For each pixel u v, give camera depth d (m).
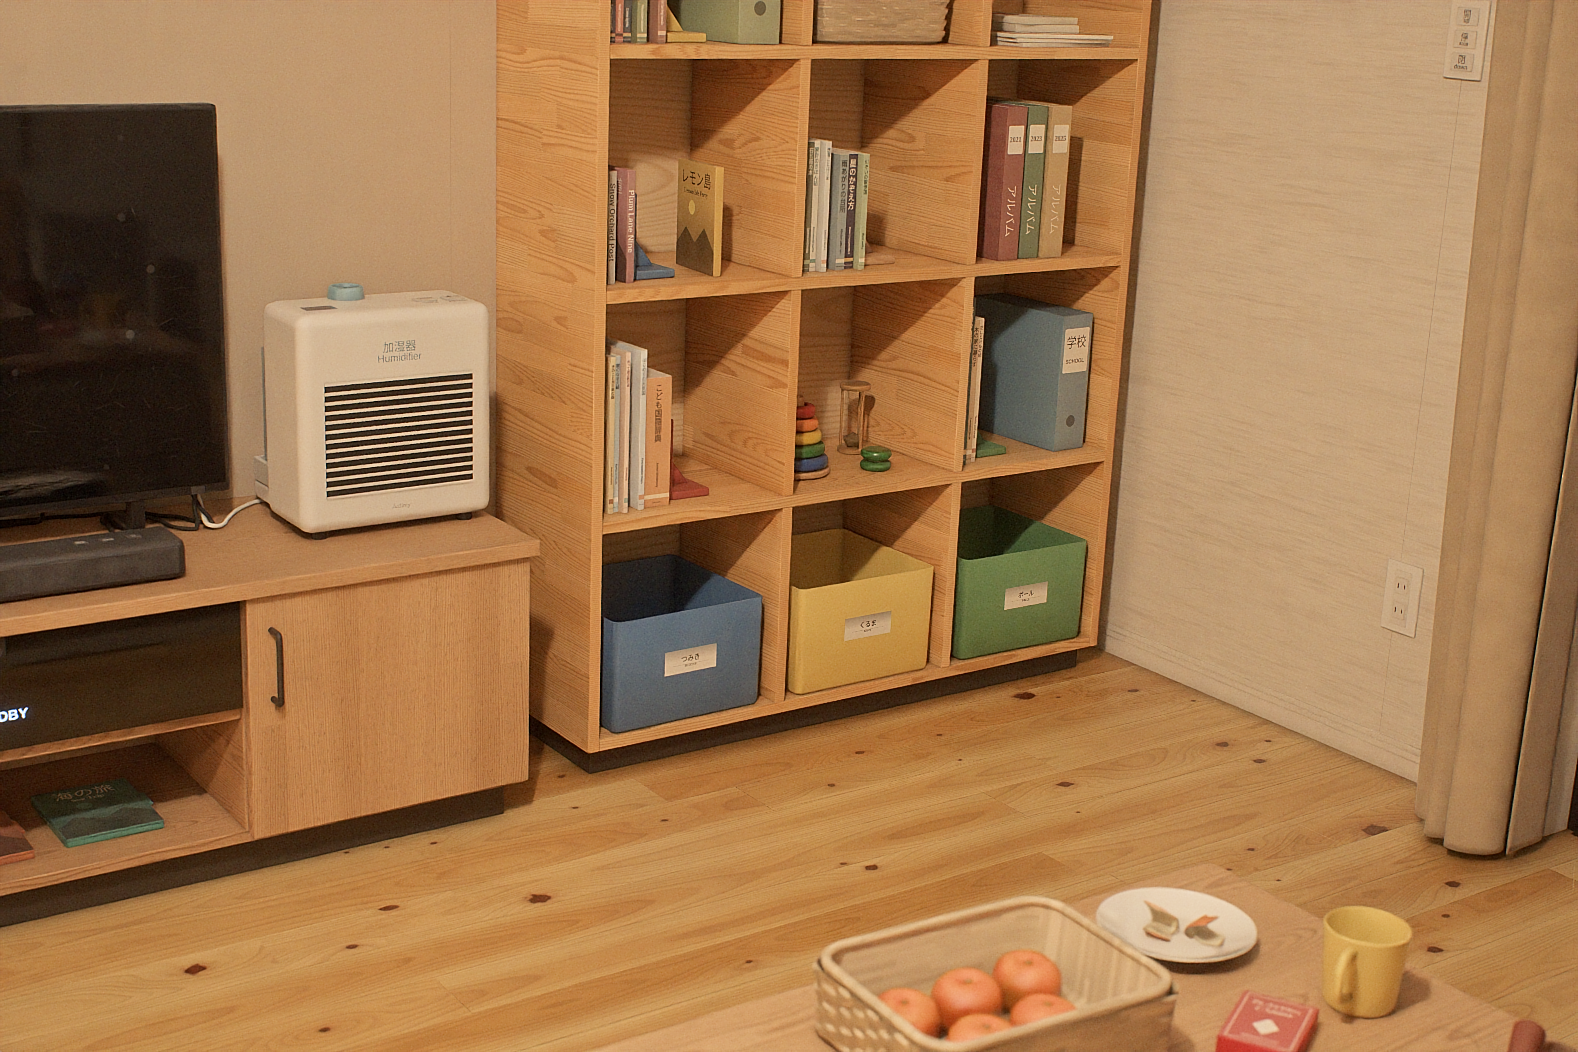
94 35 2.894
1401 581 3.413
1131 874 3.057
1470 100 3.198
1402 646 3.439
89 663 2.842
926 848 3.117
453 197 3.269
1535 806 3.154
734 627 3.405
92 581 2.699
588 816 3.180
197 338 2.917
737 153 3.372
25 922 2.776
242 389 3.147
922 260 3.527
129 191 2.812
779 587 3.431
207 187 2.872
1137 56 3.596
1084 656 3.992
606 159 3.044
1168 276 3.771
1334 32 3.395
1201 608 3.808
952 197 3.499
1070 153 3.768
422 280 3.274
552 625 3.335
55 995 2.593
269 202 3.099
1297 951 1.951
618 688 3.298
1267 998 1.820
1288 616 3.637
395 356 2.953
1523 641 3.048
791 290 3.297
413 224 3.242
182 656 3.034
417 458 3.013
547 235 3.186
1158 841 3.174
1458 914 2.971
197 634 2.965
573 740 3.326
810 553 3.815
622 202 3.150
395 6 3.137
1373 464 3.441
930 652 3.707
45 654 2.869
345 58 3.112
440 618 2.971
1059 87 3.770
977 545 4.049
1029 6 3.809
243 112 3.043
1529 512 2.996
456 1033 2.542
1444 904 3.001
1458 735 3.105
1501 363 2.987
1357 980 1.819
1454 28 3.196
